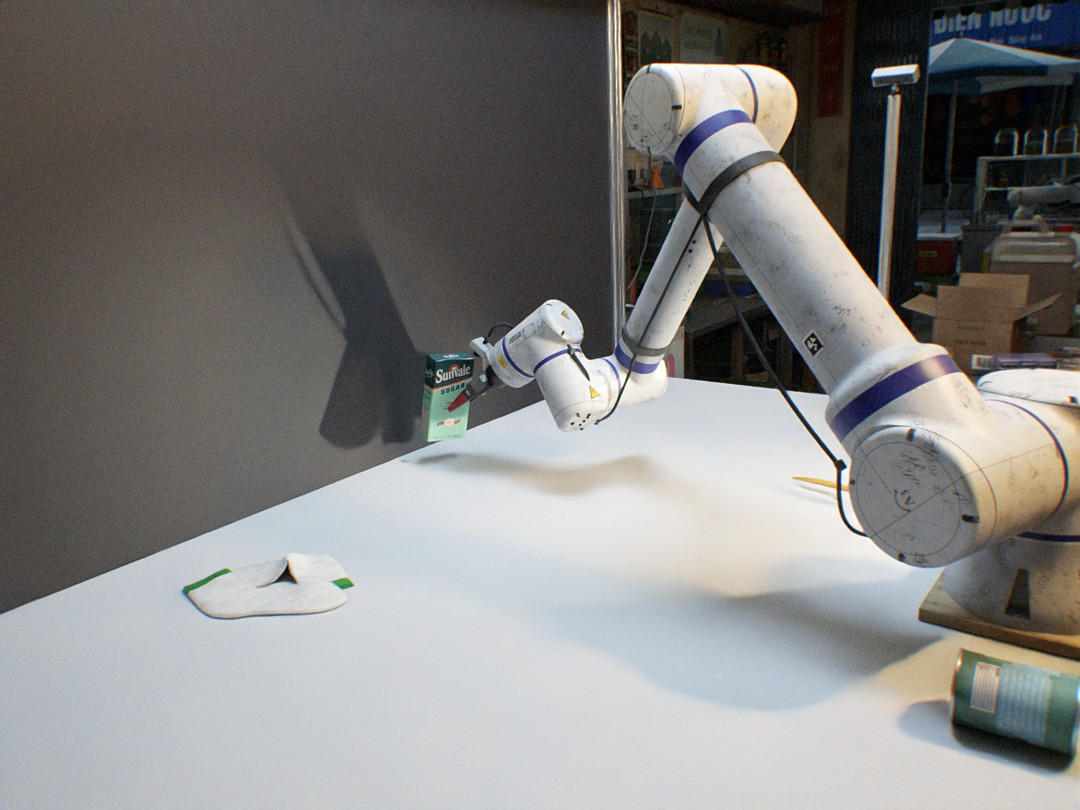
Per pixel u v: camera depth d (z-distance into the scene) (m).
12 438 1.270
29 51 1.232
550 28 2.151
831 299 1.064
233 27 1.475
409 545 1.451
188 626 1.223
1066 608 1.066
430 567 1.368
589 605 1.228
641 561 1.355
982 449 0.943
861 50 5.462
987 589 1.110
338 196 1.689
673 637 1.136
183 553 1.462
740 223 1.143
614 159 2.409
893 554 1.001
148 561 1.438
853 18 5.405
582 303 2.398
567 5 2.195
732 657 1.085
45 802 0.889
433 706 1.014
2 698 1.073
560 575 1.321
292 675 1.091
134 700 1.055
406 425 1.907
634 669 1.069
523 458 1.855
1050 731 0.868
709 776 0.880
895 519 0.991
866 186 5.617
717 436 1.941
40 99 1.249
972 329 2.599
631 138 1.268
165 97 1.394
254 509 1.616
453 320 1.990
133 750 0.963
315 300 1.673
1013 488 0.943
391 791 0.879
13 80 1.220
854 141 5.601
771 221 1.117
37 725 1.016
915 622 1.147
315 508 1.631
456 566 1.367
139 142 1.369
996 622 1.103
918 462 0.954
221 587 1.309
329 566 1.368
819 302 1.070
